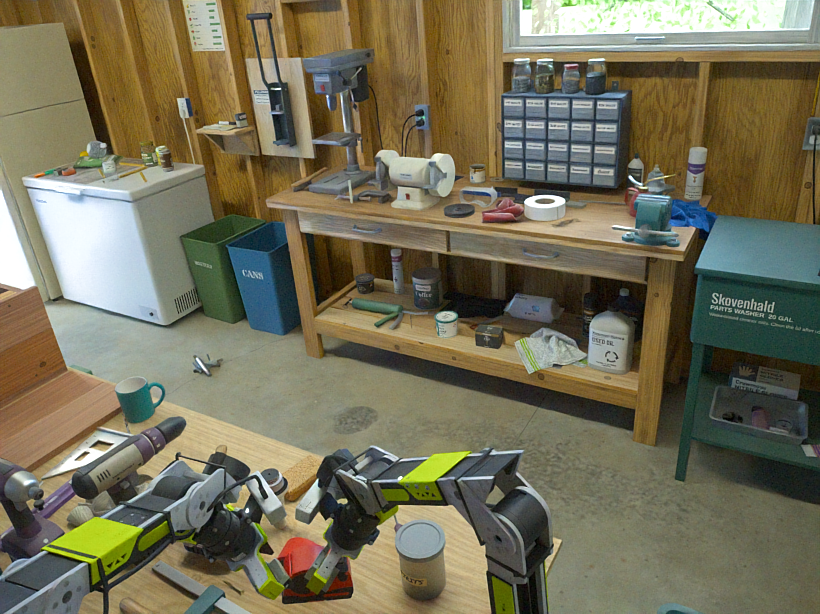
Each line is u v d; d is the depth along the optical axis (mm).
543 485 2469
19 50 3815
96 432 1641
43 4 4222
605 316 2602
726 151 2621
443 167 2643
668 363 2748
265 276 3496
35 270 4122
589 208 2591
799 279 1921
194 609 1140
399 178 2715
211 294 3807
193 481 843
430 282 3217
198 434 1624
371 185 3083
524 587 813
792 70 2393
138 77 4010
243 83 3686
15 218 3960
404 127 3320
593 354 2673
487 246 2598
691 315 2982
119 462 1188
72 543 697
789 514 2252
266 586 877
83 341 3776
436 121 3185
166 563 1263
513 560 723
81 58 4332
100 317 4044
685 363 3060
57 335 3868
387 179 2769
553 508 2361
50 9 4266
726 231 2286
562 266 2469
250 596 1181
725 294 2046
